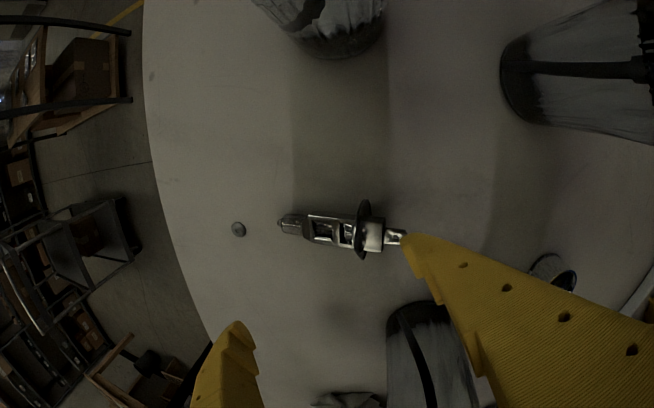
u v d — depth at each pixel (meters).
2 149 0.658
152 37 0.082
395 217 0.095
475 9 0.059
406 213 0.094
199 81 0.088
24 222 1.469
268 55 0.080
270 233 0.108
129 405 1.231
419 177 0.088
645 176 0.055
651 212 0.058
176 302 1.556
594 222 0.075
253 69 0.083
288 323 0.128
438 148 0.082
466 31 0.064
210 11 0.075
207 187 0.105
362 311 0.115
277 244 0.109
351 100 0.082
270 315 0.128
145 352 2.037
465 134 0.078
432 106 0.077
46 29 0.400
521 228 0.086
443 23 0.065
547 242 0.085
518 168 0.078
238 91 0.087
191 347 1.777
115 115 1.092
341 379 0.142
